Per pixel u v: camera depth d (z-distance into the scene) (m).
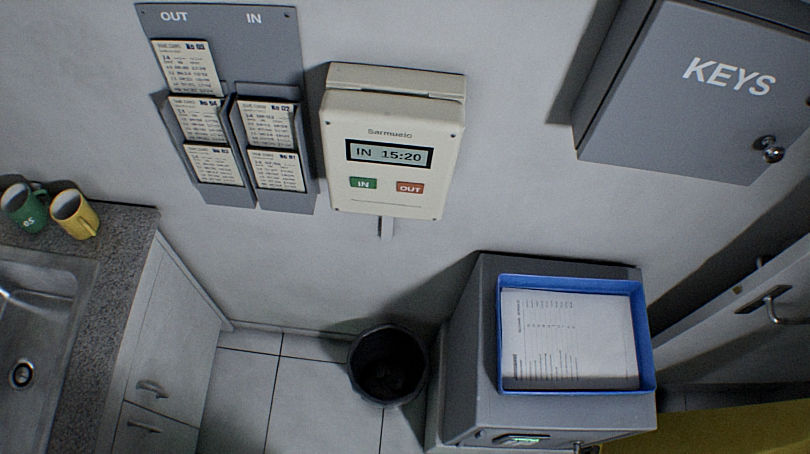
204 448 1.613
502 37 0.616
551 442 1.200
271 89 0.714
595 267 1.123
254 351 1.806
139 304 1.081
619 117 0.595
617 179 0.861
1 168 0.971
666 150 0.640
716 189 0.856
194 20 0.608
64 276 0.991
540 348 1.010
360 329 1.745
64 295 1.094
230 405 1.699
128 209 1.054
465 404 1.072
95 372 0.871
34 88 0.733
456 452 1.538
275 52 0.657
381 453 1.668
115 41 0.645
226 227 1.139
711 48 0.480
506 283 1.071
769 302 0.914
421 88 0.657
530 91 0.697
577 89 0.683
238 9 0.592
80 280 0.957
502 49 0.634
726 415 1.054
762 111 0.549
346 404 1.743
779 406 0.894
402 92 0.658
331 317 1.654
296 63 0.674
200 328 1.492
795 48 0.457
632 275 1.120
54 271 0.974
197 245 1.242
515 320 1.036
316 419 1.707
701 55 0.491
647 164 0.671
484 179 0.898
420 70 0.674
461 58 0.654
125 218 1.042
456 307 1.417
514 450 1.377
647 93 0.553
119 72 0.702
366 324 1.688
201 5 0.586
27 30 0.617
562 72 0.658
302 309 1.608
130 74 0.706
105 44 0.650
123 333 0.942
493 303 1.062
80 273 0.965
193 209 1.075
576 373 0.988
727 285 1.227
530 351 1.005
